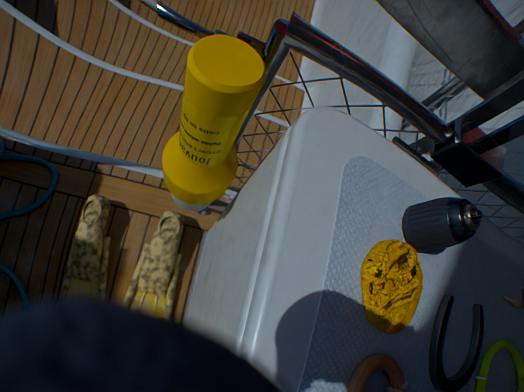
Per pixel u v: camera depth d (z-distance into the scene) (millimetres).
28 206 589
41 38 813
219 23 1545
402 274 178
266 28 1668
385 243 184
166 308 713
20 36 796
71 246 646
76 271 629
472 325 248
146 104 938
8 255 582
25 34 800
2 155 565
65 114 832
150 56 1164
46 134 811
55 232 630
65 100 831
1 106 769
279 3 1712
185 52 1226
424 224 175
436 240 171
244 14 1610
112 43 1101
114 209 687
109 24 1099
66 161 635
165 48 1189
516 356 277
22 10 999
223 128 200
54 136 820
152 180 721
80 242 603
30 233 604
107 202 635
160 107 957
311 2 1816
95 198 601
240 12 1600
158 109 955
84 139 860
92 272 642
